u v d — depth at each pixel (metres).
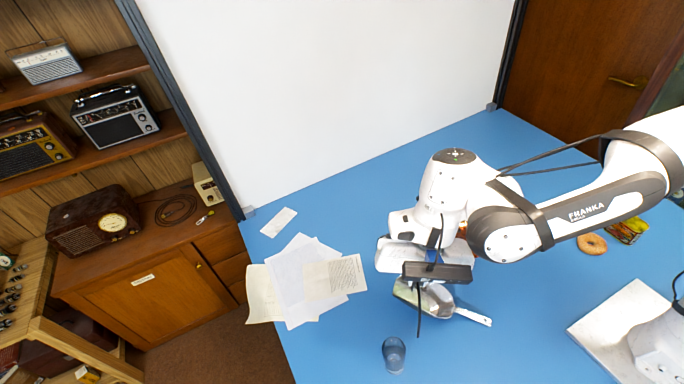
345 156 1.469
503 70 1.588
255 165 1.271
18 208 1.454
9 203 1.426
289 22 1.017
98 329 1.619
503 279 1.063
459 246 0.663
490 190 0.532
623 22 1.490
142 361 1.809
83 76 1.107
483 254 0.495
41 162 1.220
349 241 1.232
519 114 2.223
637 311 0.934
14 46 1.134
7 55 1.034
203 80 0.999
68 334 1.349
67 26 1.163
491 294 1.032
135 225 1.449
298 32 1.048
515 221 0.464
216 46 0.961
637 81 1.524
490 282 1.060
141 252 1.396
